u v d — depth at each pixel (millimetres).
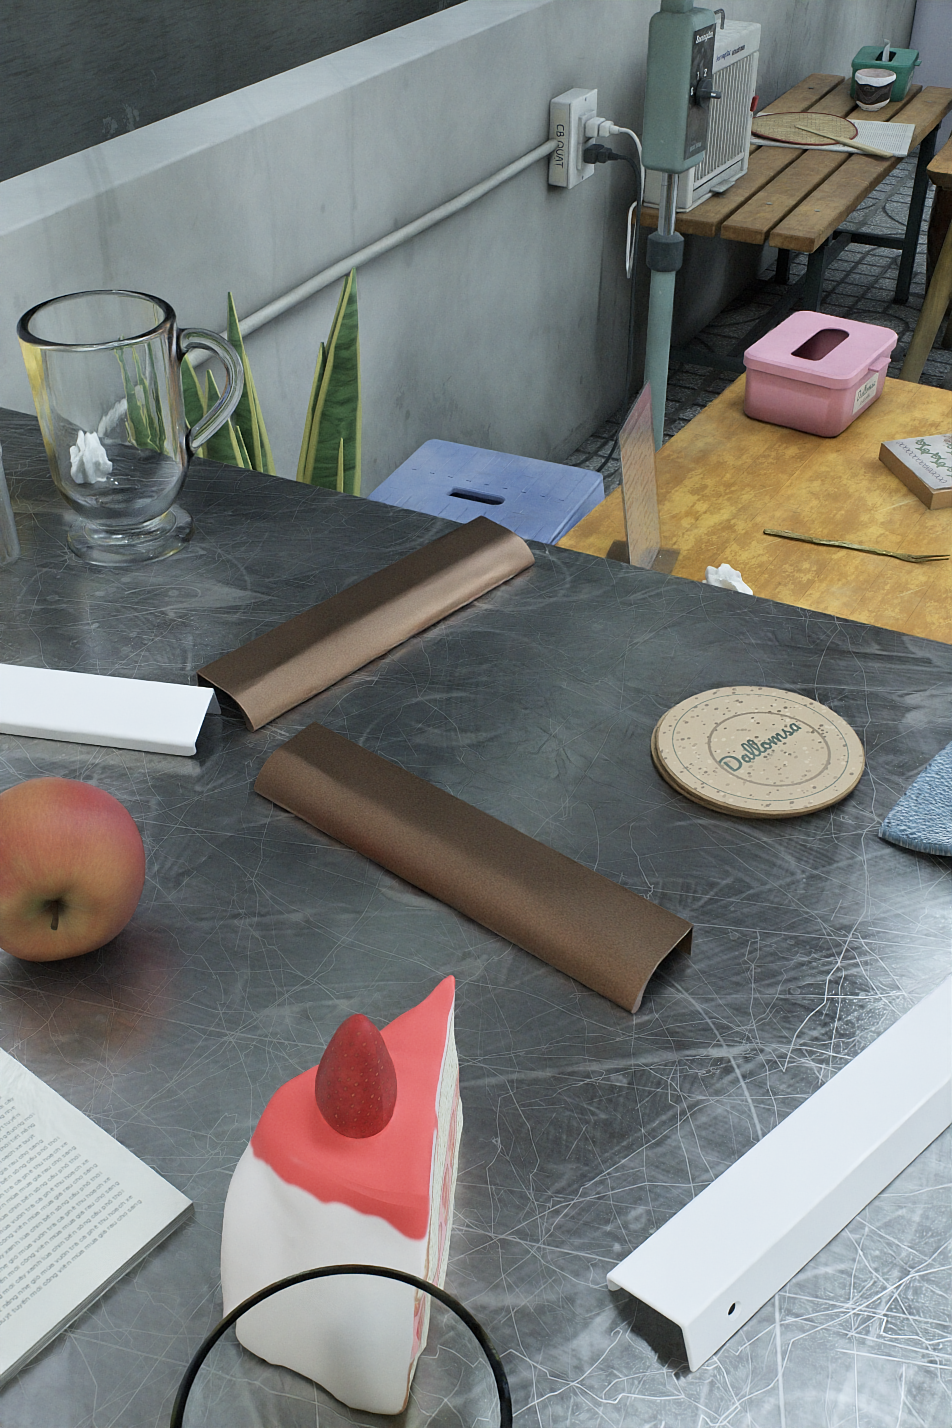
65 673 682
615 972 539
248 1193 422
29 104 2403
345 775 623
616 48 2225
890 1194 475
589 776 648
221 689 676
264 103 1565
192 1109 503
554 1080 513
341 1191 406
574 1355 431
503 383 2200
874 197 3648
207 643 734
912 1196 474
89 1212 465
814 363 1428
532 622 748
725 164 2396
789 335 1485
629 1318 440
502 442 2256
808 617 751
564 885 568
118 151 1424
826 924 573
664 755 647
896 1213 469
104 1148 484
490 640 735
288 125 1549
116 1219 462
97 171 1372
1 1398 422
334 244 1690
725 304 3055
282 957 561
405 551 806
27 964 558
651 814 627
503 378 2195
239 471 883
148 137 1463
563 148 2102
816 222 2280
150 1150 490
